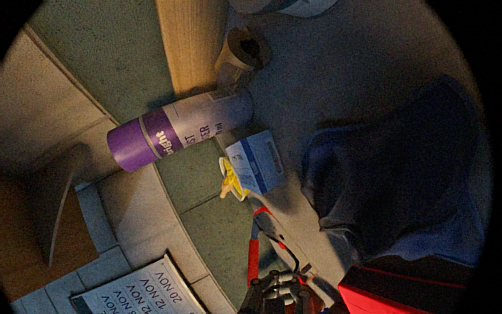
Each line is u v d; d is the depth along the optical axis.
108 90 0.155
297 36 0.081
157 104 0.246
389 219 0.058
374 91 0.060
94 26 0.074
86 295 0.258
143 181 0.394
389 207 0.060
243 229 0.436
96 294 0.269
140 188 0.388
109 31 0.089
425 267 0.052
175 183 0.416
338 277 0.165
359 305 0.085
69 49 0.075
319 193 0.121
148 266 0.336
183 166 0.432
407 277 0.061
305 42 0.080
